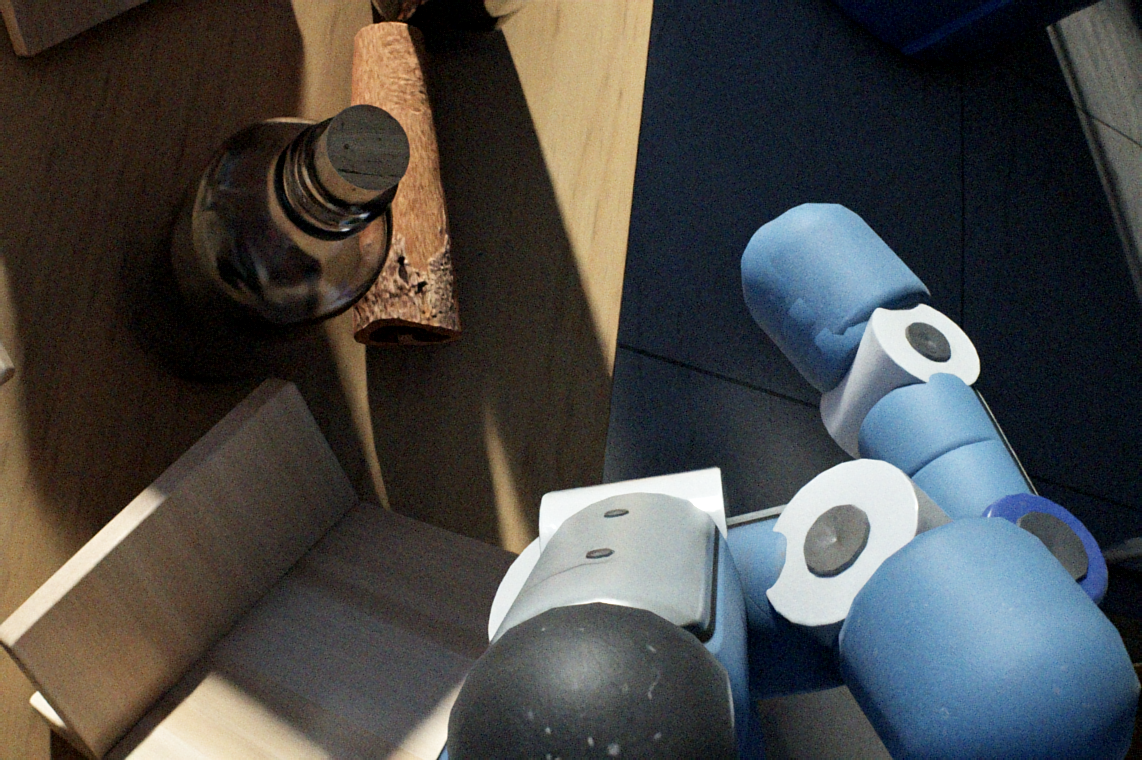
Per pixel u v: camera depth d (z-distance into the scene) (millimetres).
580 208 370
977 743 96
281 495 269
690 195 1564
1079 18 2071
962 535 108
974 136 1852
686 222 1552
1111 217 1987
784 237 185
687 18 1625
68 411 288
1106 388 1888
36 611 233
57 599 234
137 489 293
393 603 253
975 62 1894
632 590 93
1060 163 1946
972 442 164
